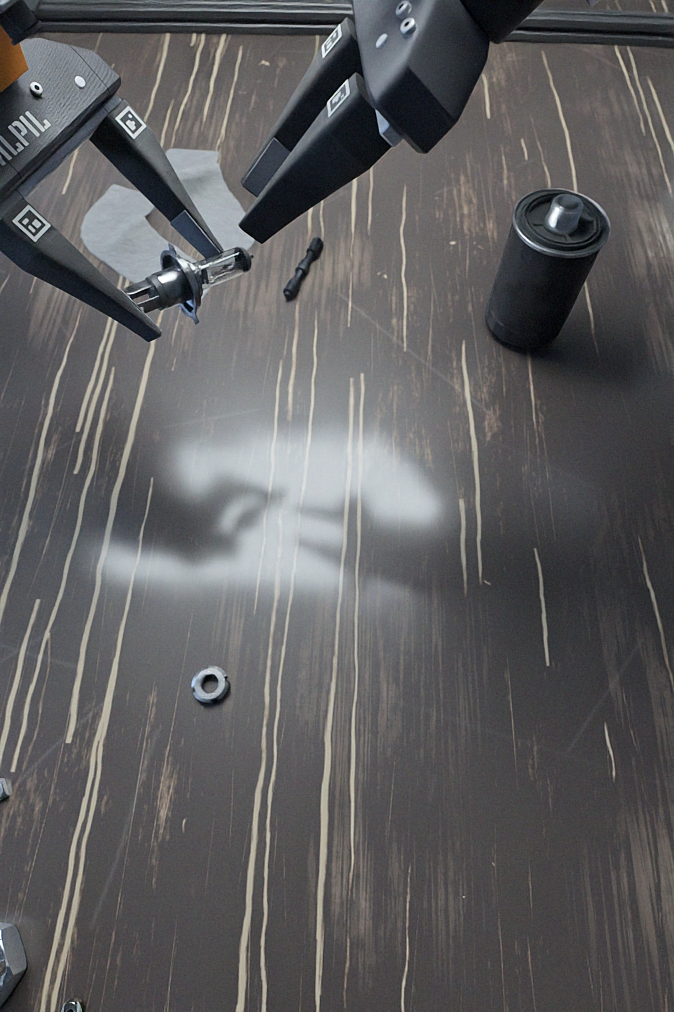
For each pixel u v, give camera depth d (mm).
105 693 450
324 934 384
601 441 543
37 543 502
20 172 310
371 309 611
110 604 479
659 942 381
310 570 491
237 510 514
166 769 427
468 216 670
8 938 370
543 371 577
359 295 619
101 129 354
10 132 307
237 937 384
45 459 537
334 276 631
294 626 471
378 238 655
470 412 557
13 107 308
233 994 370
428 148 263
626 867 400
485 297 618
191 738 436
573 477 528
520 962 377
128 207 675
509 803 417
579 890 394
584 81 783
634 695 448
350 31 298
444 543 501
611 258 642
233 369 579
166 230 662
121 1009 367
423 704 446
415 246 650
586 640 466
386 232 659
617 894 393
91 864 401
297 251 647
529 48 816
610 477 527
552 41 820
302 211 324
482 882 396
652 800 417
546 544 500
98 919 388
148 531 506
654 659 459
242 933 385
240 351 588
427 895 393
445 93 249
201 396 565
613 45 821
